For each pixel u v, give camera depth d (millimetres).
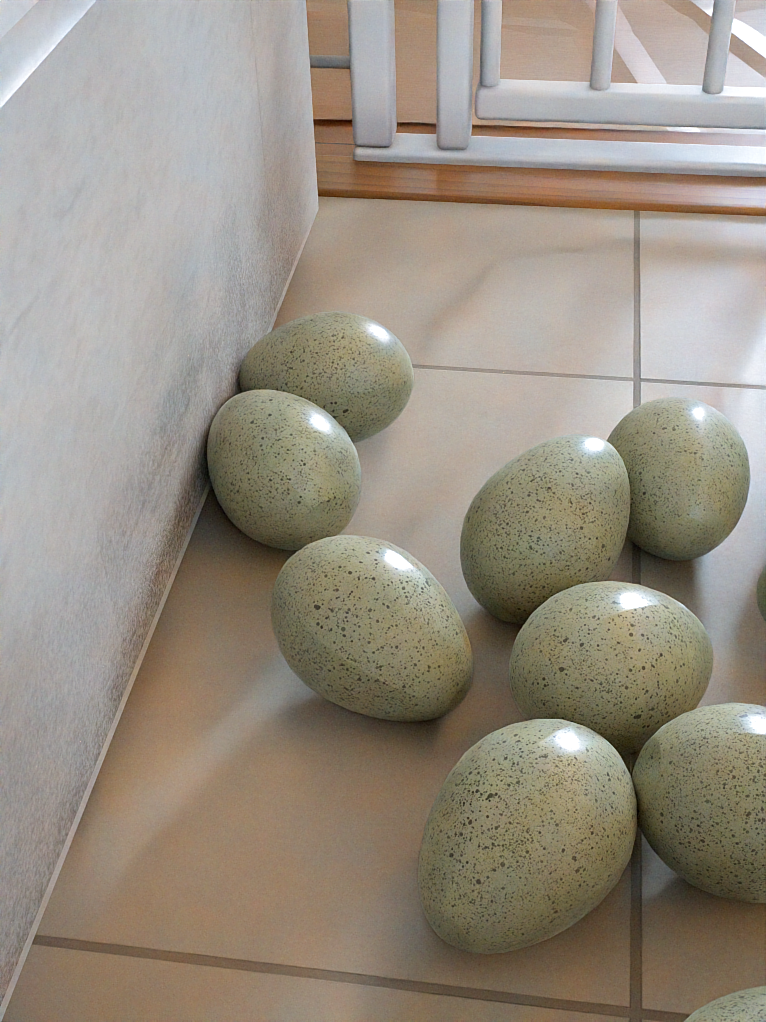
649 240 742
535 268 722
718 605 518
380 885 424
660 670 425
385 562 453
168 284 483
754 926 409
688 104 773
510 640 506
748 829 378
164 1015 392
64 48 370
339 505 518
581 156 802
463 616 517
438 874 380
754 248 732
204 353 538
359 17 766
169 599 529
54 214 372
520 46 963
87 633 425
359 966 402
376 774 459
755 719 395
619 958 402
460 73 779
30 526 372
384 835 439
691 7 1014
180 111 481
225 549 551
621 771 395
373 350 566
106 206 413
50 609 392
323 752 467
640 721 426
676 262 723
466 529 497
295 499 510
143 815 448
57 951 409
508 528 480
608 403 623
